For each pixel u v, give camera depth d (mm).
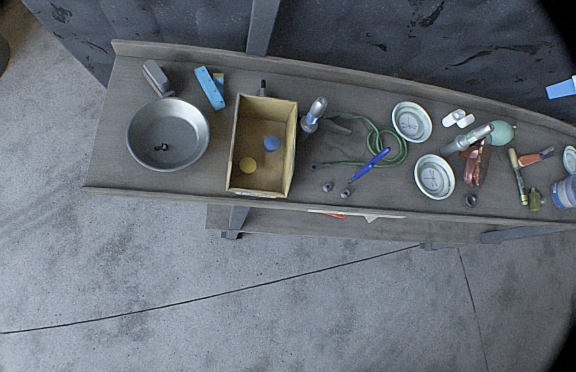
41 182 1250
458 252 1523
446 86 705
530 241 1627
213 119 541
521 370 1403
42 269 1160
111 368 1112
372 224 1062
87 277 1187
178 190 496
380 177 569
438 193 569
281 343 1254
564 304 1567
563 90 359
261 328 1257
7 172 1230
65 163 1291
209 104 547
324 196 538
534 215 618
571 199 585
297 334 1275
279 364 1229
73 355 1096
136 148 472
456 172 605
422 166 581
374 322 1345
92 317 1150
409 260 1456
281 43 598
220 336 1221
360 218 1060
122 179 484
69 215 1238
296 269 1349
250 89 570
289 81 591
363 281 1388
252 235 1355
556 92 373
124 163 492
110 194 481
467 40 508
